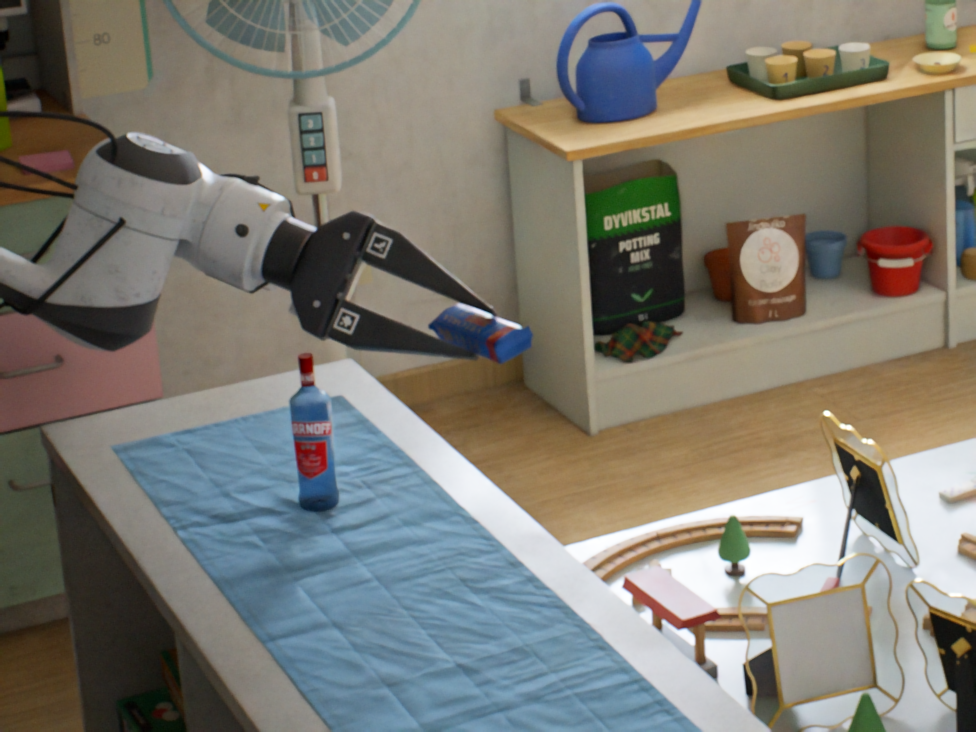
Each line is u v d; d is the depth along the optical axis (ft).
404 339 7.169
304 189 12.905
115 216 6.913
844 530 9.052
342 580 7.512
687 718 6.630
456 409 15.807
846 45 15.942
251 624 7.261
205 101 14.798
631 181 15.636
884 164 16.769
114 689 9.122
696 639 8.306
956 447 10.093
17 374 12.507
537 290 15.647
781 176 16.669
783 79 15.580
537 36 15.726
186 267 14.998
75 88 13.540
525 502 14.407
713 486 14.507
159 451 8.525
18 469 12.751
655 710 6.678
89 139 13.103
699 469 14.749
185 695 7.480
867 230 17.109
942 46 16.505
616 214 15.626
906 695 8.178
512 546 7.694
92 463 8.458
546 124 15.207
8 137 13.008
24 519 12.833
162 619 9.144
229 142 14.932
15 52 14.107
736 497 14.347
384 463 8.343
